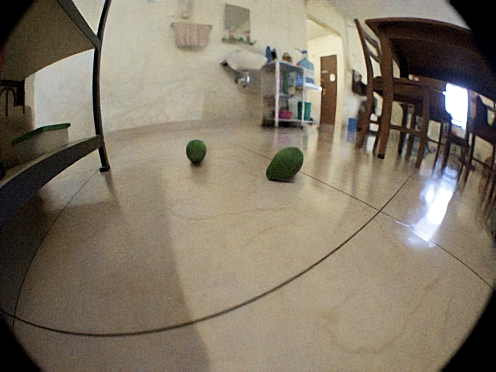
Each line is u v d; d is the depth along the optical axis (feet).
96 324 0.239
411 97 2.082
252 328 0.330
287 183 1.206
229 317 0.361
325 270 0.495
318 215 0.817
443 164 2.118
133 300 0.364
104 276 0.414
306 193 1.054
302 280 0.469
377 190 1.072
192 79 4.980
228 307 0.392
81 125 3.692
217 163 1.663
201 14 3.970
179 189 1.107
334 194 1.033
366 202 0.913
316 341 0.269
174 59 4.406
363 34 1.848
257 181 1.239
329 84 12.485
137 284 0.424
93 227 0.652
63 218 0.663
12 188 0.200
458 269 0.215
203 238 0.672
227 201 0.965
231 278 0.491
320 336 0.280
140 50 3.732
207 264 0.543
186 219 0.793
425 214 0.687
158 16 3.379
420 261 0.393
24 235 0.389
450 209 0.652
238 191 1.086
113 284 0.397
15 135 0.456
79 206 0.816
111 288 0.379
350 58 7.931
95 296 0.327
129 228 0.691
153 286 0.430
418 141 8.514
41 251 0.376
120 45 3.299
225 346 0.279
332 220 0.768
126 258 0.519
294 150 1.106
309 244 0.627
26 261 0.264
